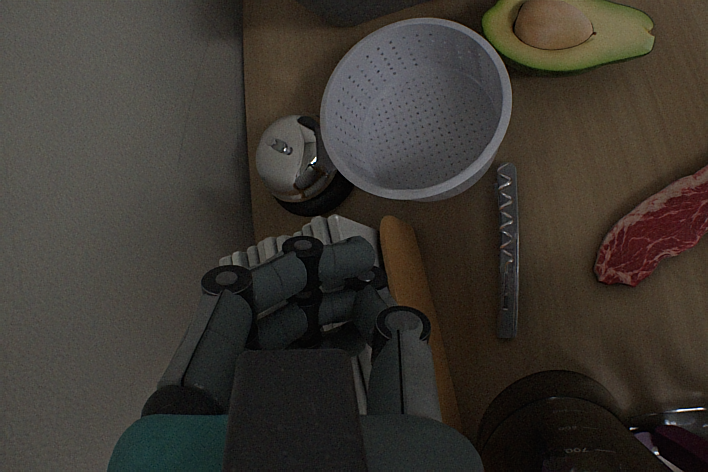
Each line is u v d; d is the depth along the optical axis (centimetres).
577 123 23.6
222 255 32.1
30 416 15.4
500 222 24.6
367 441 5.7
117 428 19.6
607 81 22.7
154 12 28.3
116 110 24.0
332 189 29.8
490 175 26.1
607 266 21.2
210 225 31.4
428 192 22.2
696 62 20.1
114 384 20.3
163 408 6.5
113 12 24.2
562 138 24.0
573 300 22.8
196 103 32.1
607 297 21.8
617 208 22.0
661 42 21.1
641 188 21.3
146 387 22.3
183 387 7.0
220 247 32.0
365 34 31.8
